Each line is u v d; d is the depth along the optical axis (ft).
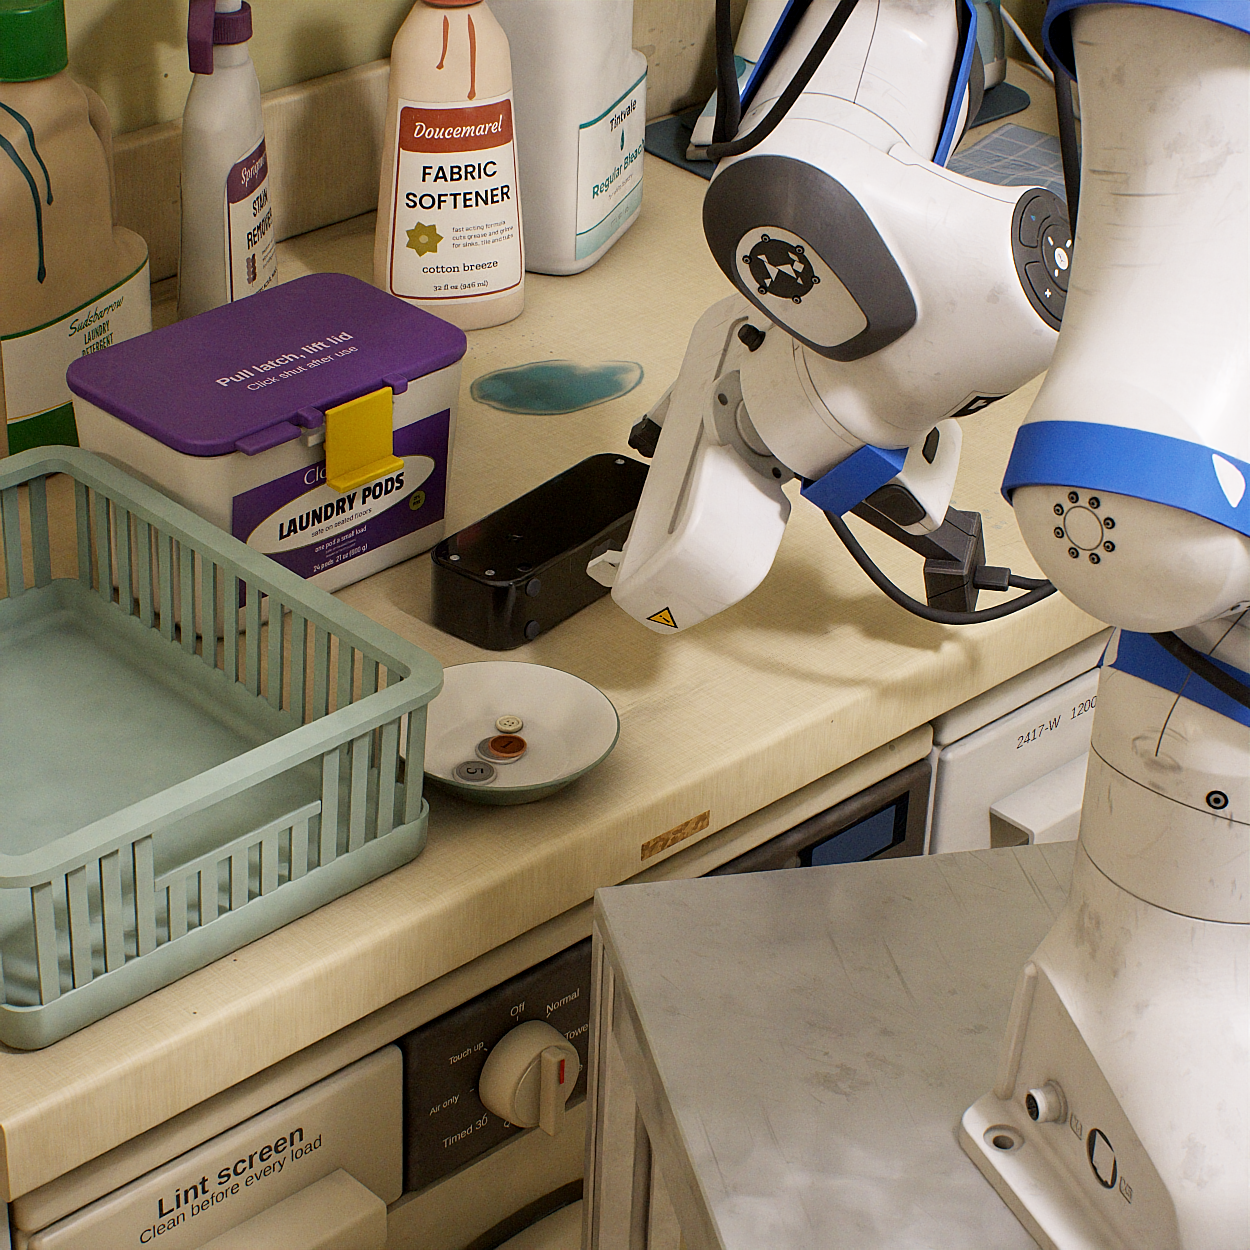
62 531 5.778
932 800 5.885
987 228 4.696
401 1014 5.004
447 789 5.025
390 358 5.500
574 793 5.110
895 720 5.512
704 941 4.682
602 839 5.059
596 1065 4.905
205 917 4.624
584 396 6.309
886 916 4.751
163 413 5.294
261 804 5.035
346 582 5.618
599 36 6.542
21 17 5.587
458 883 4.887
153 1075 4.539
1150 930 4.024
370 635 4.871
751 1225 4.156
